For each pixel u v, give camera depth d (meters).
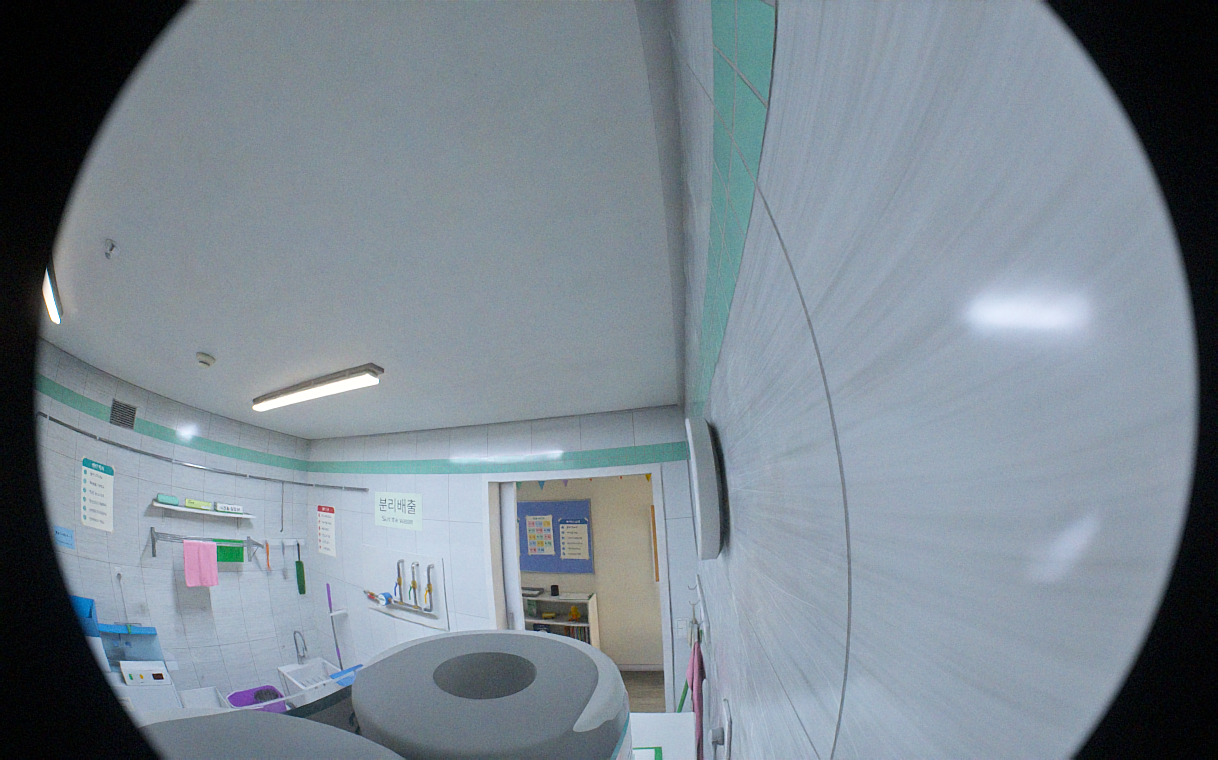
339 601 1.848
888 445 0.078
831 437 0.118
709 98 0.185
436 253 0.563
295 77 0.159
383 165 0.349
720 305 0.330
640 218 0.540
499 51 0.237
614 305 0.818
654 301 0.810
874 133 0.053
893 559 0.071
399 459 2.058
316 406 1.398
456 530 1.844
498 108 0.313
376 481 2.051
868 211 0.069
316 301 0.611
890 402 0.076
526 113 0.328
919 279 0.056
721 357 0.373
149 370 0.577
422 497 1.946
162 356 0.544
